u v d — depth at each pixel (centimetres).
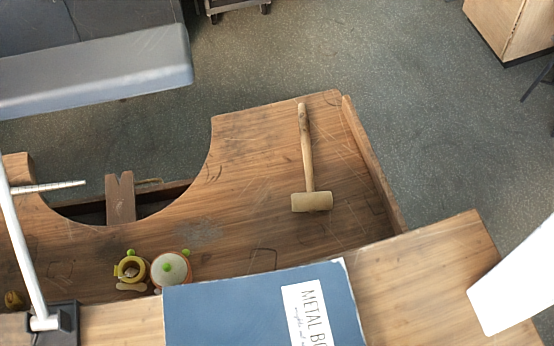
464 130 197.3
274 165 95.4
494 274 38.1
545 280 30.1
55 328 42.4
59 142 211.2
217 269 79.3
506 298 36.0
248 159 97.0
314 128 101.4
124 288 75.7
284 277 46.9
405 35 245.4
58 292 76.4
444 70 224.7
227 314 44.2
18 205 90.8
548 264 29.8
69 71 46.8
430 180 181.3
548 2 192.0
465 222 51.0
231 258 80.8
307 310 43.8
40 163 202.5
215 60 244.2
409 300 45.0
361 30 251.4
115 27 230.8
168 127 214.5
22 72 47.1
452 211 169.5
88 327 45.1
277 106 106.9
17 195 88.9
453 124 200.5
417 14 256.6
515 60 218.0
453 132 197.3
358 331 41.5
